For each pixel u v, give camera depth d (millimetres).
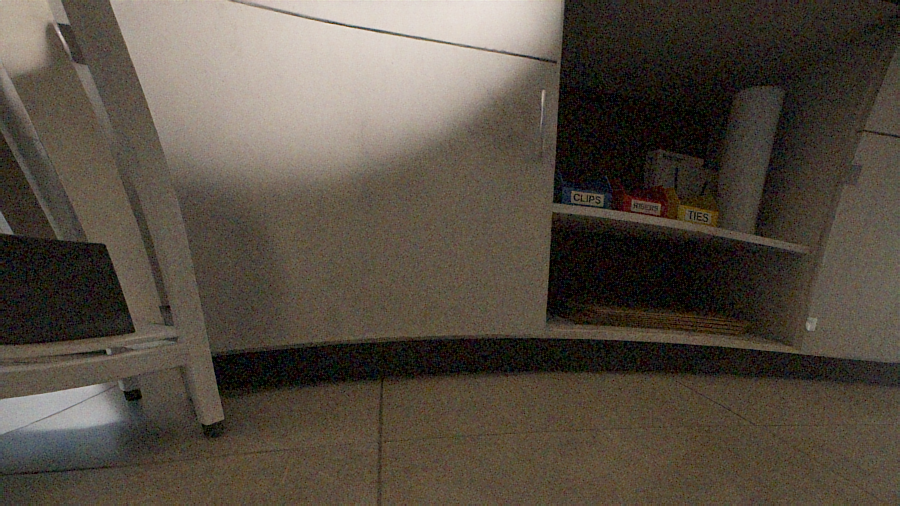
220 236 601
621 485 492
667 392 838
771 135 827
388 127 586
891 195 824
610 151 1092
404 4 520
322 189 607
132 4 470
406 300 730
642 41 772
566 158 1080
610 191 781
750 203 891
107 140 517
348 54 531
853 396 986
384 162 610
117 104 376
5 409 667
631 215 771
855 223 837
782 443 640
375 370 836
